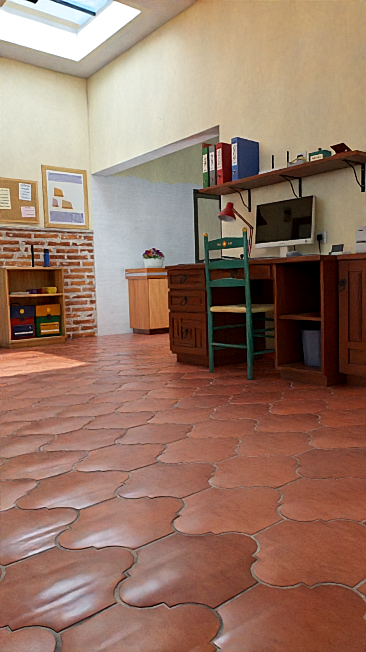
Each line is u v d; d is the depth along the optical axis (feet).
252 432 6.673
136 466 5.556
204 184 12.947
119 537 4.014
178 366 12.058
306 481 5.009
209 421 7.255
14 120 17.272
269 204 11.805
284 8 11.626
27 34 16.212
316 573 3.448
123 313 20.404
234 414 7.590
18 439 6.671
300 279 10.361
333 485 4.895
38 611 3.136
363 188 10.384
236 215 13.313
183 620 3.011
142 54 16.043
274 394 8.831
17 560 3.734
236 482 5.034
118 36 15.731
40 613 3.117
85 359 13.645
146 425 7.148
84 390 9.639
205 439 6.432
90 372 11.603
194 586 3.342
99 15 16.079
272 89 12.068
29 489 5.022
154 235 21.218
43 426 7.253
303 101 11.402
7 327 16.434
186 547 3.834
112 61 17.433
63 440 6.568
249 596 3.219
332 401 8.209
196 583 3.374
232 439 6.400
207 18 13.623
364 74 10.207
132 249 20.547
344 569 3.487
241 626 2.944
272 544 3.841
